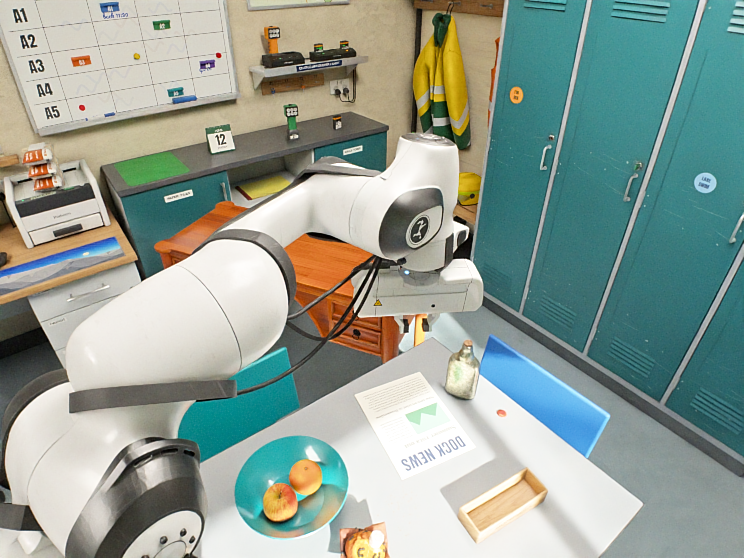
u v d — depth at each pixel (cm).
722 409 176.6
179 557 32.5
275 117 276.4
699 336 175.2
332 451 106.8
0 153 204.9
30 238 193.4
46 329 185.4
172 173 219.1
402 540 96.1
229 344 36.6
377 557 87.9
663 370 192.7
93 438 32.9
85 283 187.0
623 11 157.0
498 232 243.9
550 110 194.7
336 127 272.2
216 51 237.0
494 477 108.0
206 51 234.0
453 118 280.0
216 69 241.3
